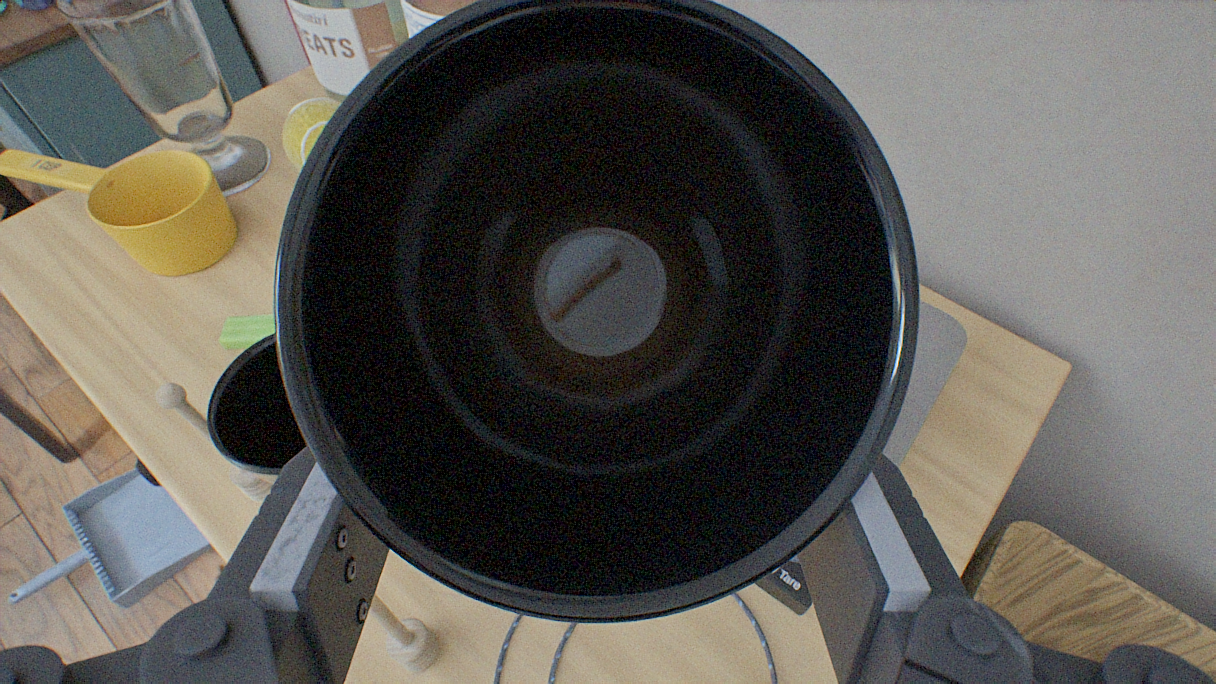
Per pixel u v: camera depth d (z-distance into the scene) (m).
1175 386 0.437
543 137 0.121
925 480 0.403
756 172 0.110
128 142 1.044
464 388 0.129
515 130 0.114
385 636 0.351
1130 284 0.415
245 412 0.339
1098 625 0.521
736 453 0.114
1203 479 0.465
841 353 0.100
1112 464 0.507
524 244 0.173
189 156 0.497
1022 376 0.447
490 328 0.154
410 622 0.331
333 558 0.088
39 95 0.927
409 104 0.089
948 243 0.482
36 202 1.855
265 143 0.591
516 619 0.353
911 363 0.089
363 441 0.094
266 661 0.071
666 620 0.356
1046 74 0.374
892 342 0.090
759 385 0.122
